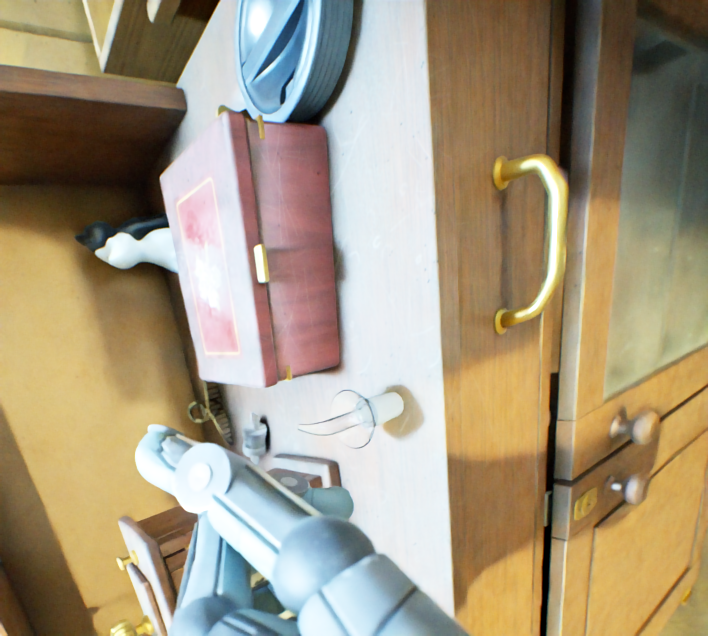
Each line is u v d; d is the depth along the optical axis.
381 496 0.346
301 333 0.302
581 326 0.334
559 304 0.567
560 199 0.246
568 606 0.436
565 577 0.417
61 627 0.569
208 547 0.120
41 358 0.496
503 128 0.264
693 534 0.725
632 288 0.499
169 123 0.400
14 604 0.479
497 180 0.268
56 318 0.497
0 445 0.490
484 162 0.260
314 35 0.219
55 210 0.476
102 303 0.521
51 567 0.547
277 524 0.098
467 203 0.259
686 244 0.645
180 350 0.588
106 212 0.505
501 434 0.333
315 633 0.080
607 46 0.278
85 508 0.557
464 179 0.253
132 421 0.569
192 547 0.128
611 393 0.418
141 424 0.577
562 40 0.282
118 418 0.558
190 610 0.094
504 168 0.263
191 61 0.358
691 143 0.606
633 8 0.287
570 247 0.322
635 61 0.436
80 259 0.499
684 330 0.679
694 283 0.652
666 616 0.705
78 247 0.496
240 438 0.536
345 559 0.085
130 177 0.491
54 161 0.422
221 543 0.119
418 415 0.286
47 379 0.504
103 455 0.556
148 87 0.364
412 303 0.260
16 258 0.465
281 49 0.250
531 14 0.258
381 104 0.233
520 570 0.400
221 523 0.105
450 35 0.225
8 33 0.440
